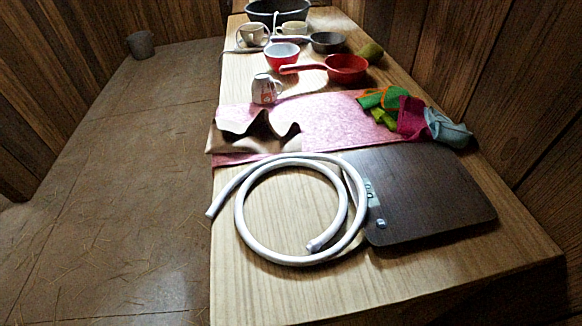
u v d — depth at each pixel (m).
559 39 0.324
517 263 0.349
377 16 0.887
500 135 0.458
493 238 0.382
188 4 2.924
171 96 2.266
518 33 0.384
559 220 0.360
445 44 0.575
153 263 1.196
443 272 0.353
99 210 1.424
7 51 1.431
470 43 0.497
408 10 0.689
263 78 0.633
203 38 3.252
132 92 2.382
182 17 3.020
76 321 0.996
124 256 1.220
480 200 0.414
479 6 0.453
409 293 0.337
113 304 1.052
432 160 0.485
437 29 0.591
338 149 0.540
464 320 0.612
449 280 0.344
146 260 1.207
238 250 0.399
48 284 1.111
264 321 0.324
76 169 1.676
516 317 0.452
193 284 1.124
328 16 1.169
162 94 2.304
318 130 0.582
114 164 1.693
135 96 2.322
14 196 1.441
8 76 1.425
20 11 1.538
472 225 0.402
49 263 1.188
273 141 0.557
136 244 1.268
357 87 0.710
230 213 0.447
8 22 1.447
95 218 1.385
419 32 0.664
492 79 0.456
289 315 0.329
